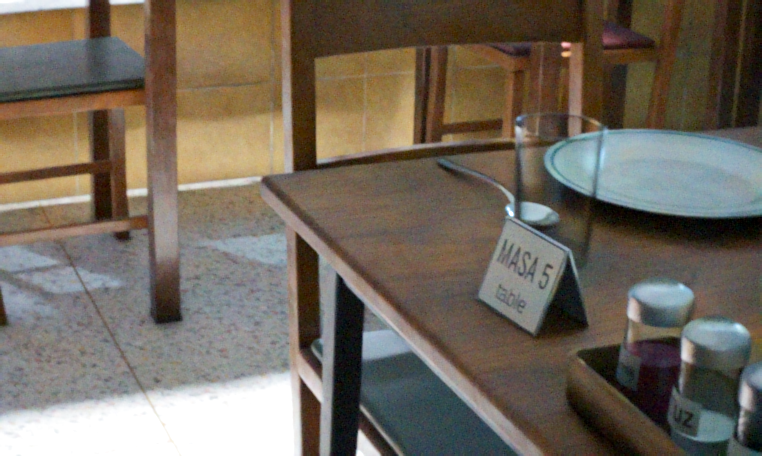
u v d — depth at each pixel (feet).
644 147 4.080
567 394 2.642
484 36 5.355
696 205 3.683
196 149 11.353
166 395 7.970
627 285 3.210
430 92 10.937
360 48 5.151
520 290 2.993
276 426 7.678
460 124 11.115
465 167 3.880
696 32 12.918
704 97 13.207
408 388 4.831
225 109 11.336
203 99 11.231
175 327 8.839
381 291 3.159
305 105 5.044
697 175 3.925
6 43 10.425
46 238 8.696
